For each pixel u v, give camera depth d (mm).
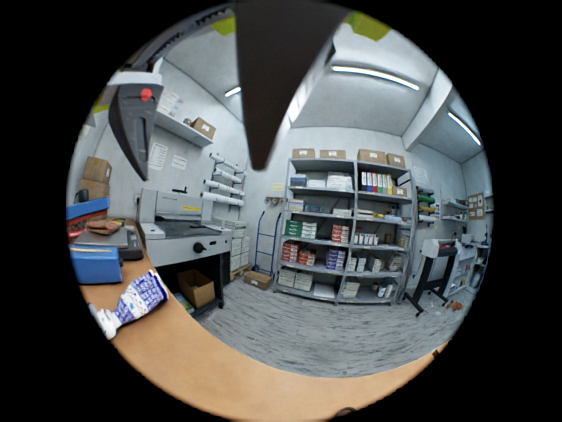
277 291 1569
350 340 581
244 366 71
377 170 1364
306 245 1870
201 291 832
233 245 1750
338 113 1475
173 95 570
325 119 1708
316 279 1774
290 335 756
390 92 632
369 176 1316
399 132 1243
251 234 2263
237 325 804
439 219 929
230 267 1710
